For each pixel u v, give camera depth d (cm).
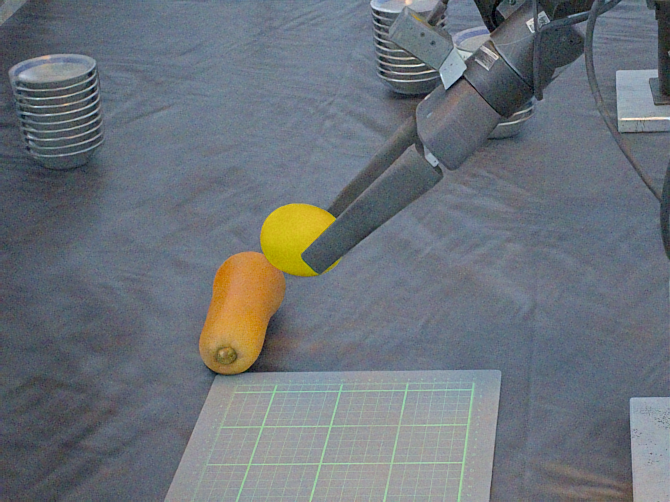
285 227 122.3
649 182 106.8
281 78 193.6
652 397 120.7
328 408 123.7
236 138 176.4
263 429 121.4
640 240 149.1
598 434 119.4
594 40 201.8
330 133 176.6
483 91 119.9
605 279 142.2
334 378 127.8
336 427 121.2
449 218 155.2
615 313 136.4
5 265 149.6
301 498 112.9
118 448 120.3
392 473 115.3
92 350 134.2
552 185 161.4
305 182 164.6
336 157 170.3
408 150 118.6
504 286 141.7
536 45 118.5
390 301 140.0
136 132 179.3
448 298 140.1
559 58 119.9
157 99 188.7
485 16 122.5
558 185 161.3
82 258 150.3
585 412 122.3
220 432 121.2
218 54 202.7
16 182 167.6
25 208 161.4
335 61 198.5
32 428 123.3
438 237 151.4
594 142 171.2
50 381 129.8
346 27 210.6
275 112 183.2
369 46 203.2
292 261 122.2
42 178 168.3
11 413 125.5
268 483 114.8
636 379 126.4
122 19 217.7
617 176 162.8
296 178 165.6
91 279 146.3
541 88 121.3
